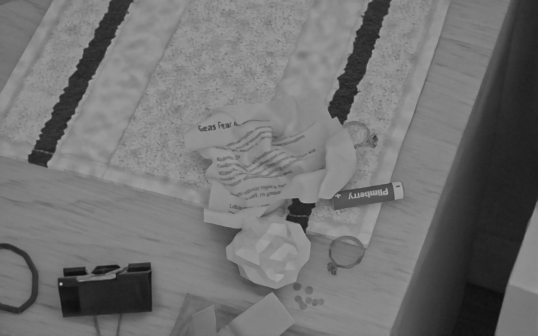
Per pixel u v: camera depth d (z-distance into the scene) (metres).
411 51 0.868
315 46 0.873
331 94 0.851
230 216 0.784
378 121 0.838
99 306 0.763
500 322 0.812
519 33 1.248
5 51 0.883
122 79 0.862
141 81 0.861
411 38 0.874
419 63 0.863
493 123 1.247
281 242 0.754
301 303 0.775
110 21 0.889
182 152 0.830
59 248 0.799
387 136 0.832
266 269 0.756
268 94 0.852
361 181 0.814
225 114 0.838
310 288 0.780
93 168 0.825
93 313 0.765
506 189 1.458
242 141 0.831
